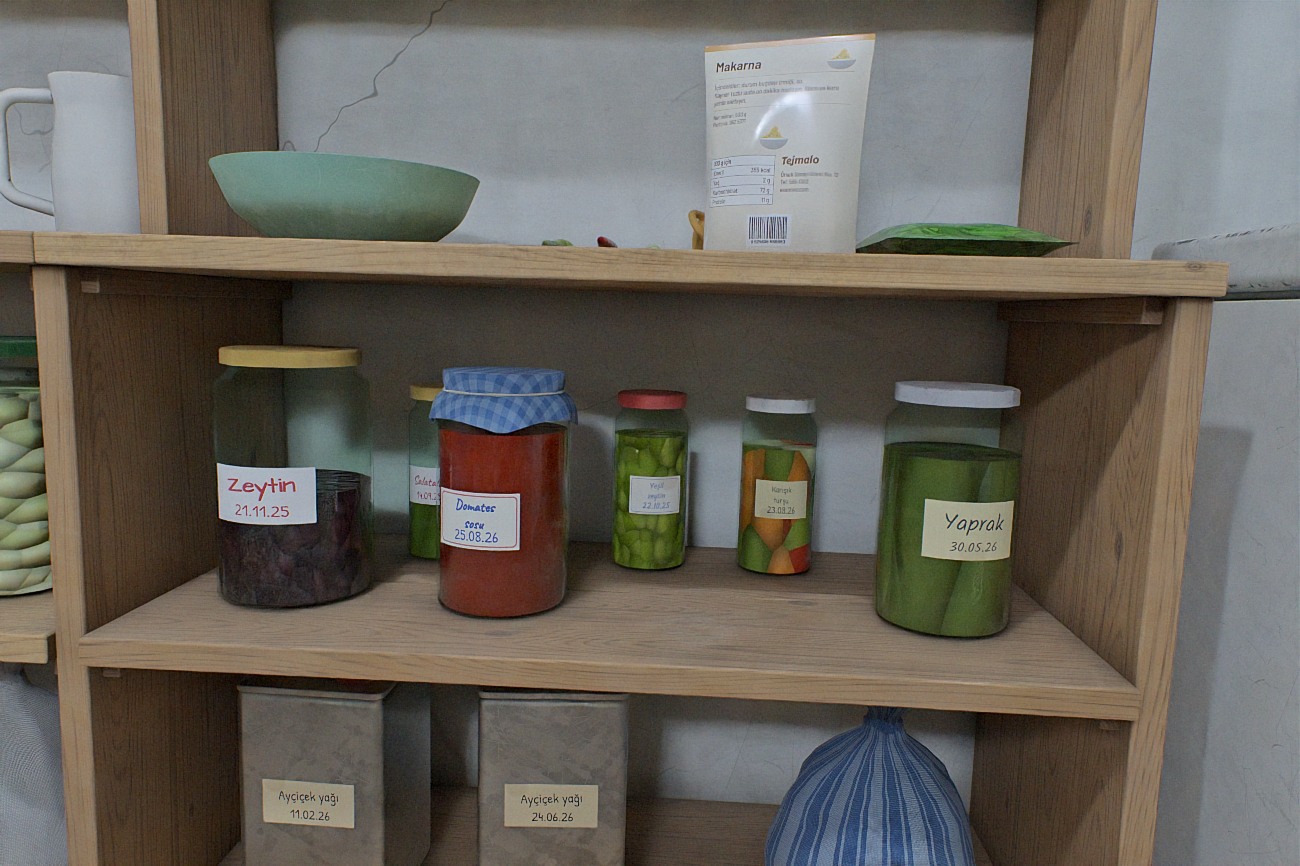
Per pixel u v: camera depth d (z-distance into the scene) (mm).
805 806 906
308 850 907
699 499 1136
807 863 893
